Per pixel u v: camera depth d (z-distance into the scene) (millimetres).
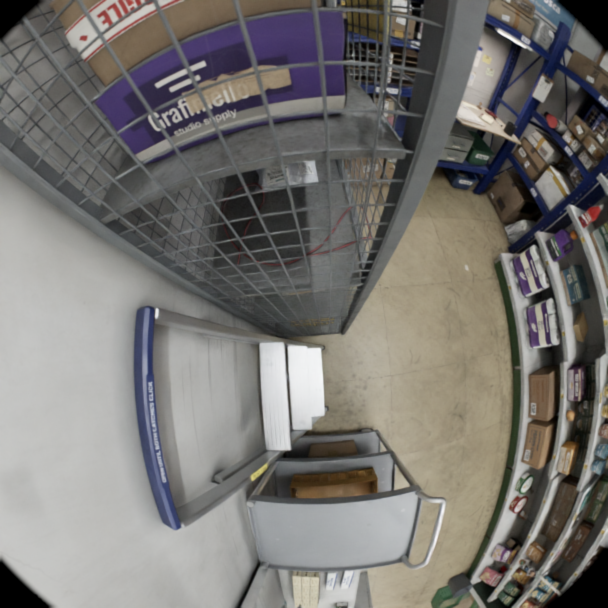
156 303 366
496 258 1387
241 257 546
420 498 414
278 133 167
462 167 1301
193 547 219
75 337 178
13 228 79
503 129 760
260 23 64
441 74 64
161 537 169
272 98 141
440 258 1463
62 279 162
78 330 185
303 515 460
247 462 517
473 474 947
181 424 372
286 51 93
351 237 522
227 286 530
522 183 1105
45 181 89
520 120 615
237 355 744
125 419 233
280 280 515
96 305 222
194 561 190
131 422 244
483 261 1401
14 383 73
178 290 445
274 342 721
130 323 292
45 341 129
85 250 200
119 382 244
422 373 1273
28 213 96
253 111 153
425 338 1333
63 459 99
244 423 700
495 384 1135
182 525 200
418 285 1436
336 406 1300
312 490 749
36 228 113
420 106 105
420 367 1287
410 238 1538
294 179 575
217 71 103
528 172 879
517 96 603
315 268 512
